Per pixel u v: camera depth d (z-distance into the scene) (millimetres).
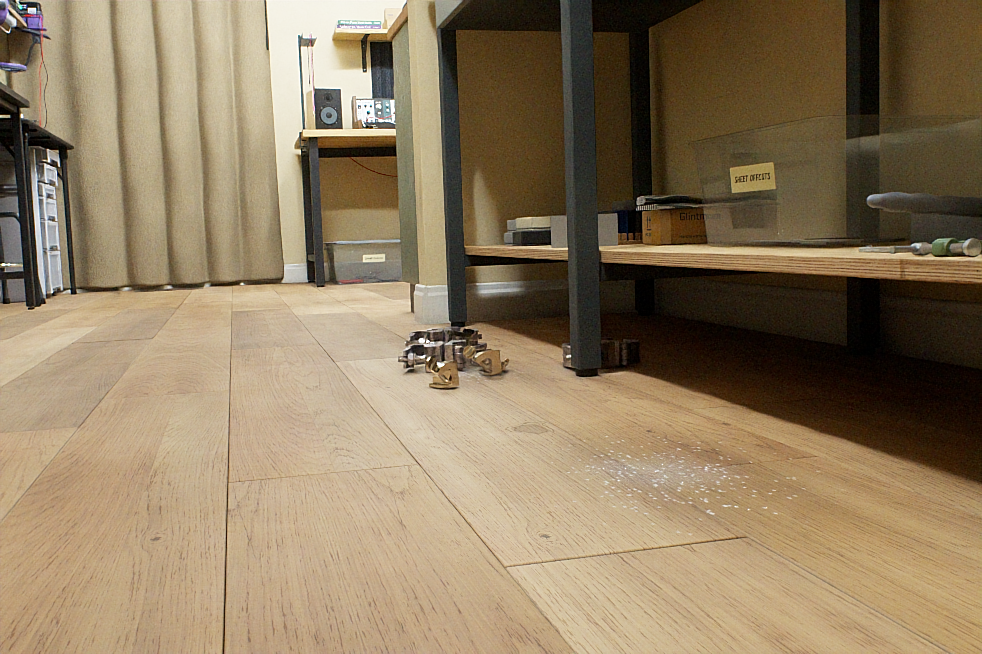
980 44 1480
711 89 2306
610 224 1865
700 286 2397
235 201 5195
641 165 2561
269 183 5213
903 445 1020
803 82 1938
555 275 2672
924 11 1593
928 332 1608
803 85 1939
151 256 5078
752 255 1105
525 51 2603
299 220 5328
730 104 2223
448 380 1499
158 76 5067
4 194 3990
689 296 2449
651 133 2646
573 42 1515
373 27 5167
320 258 4696
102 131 4983
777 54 2023
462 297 2468
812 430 1108
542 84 2621
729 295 2250
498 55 2585
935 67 1576
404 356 1687
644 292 2591
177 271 5116
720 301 2294
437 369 1475
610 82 2669
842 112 1821
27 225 3782
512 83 2601
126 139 5012
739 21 2163
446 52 2410
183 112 5058
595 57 2653
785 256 1039
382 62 5356
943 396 1288
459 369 1679
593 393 1408
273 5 5207
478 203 2603
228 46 5139
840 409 1225
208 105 5082
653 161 2644
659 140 2600
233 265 5188
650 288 2594
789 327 2013
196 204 5135
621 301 2712
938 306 1588
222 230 5138
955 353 1550
